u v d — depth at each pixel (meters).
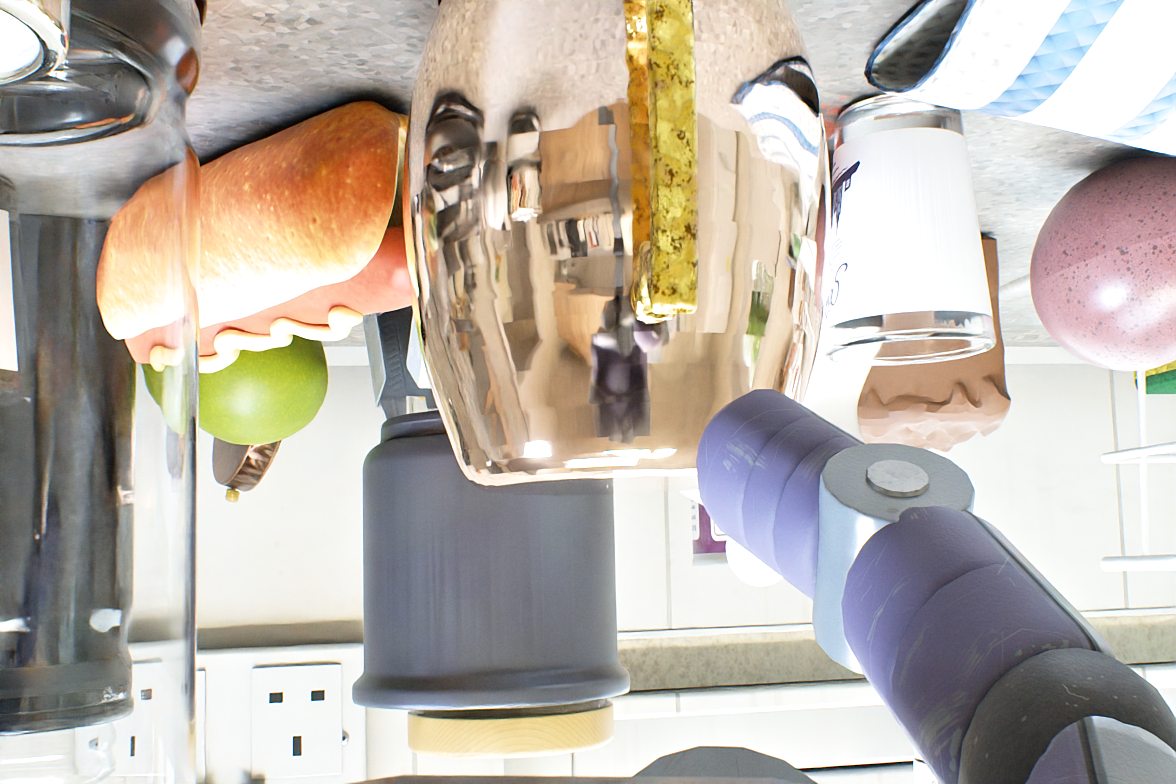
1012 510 0.820
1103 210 0.418
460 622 0.471
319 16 0.305
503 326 0.250
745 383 0.254
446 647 0.471
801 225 0.260
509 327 0.249
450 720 0.591
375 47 0.324
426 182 0.263
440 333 0.263
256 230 0.355
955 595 0.145
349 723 0.715
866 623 0.155
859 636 0.156
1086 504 0.831
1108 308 0.418
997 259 0.527
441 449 0.479
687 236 0.219
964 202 0.362
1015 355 0.826
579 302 0.244
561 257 0.244
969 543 0.152
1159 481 0.843
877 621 0.153
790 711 0.874
